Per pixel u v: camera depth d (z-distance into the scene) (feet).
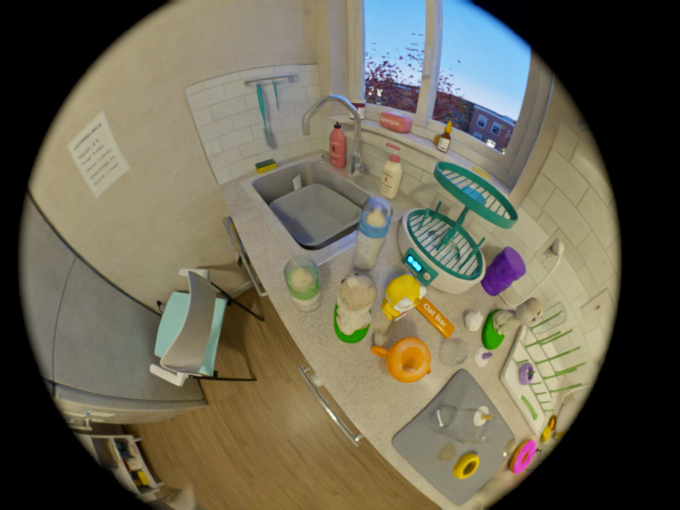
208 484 1.229
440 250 1.167
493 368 0.739
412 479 0.394
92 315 1.082
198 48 0.682
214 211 2.607
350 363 0.945
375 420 0.716
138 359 1.689
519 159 0.740
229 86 1.340
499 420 0.454
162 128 1.228
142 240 1.981
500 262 0.919
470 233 1.416
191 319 1.646
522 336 0.787
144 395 1.321
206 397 2.836
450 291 1.093
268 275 1.340
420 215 1.404
